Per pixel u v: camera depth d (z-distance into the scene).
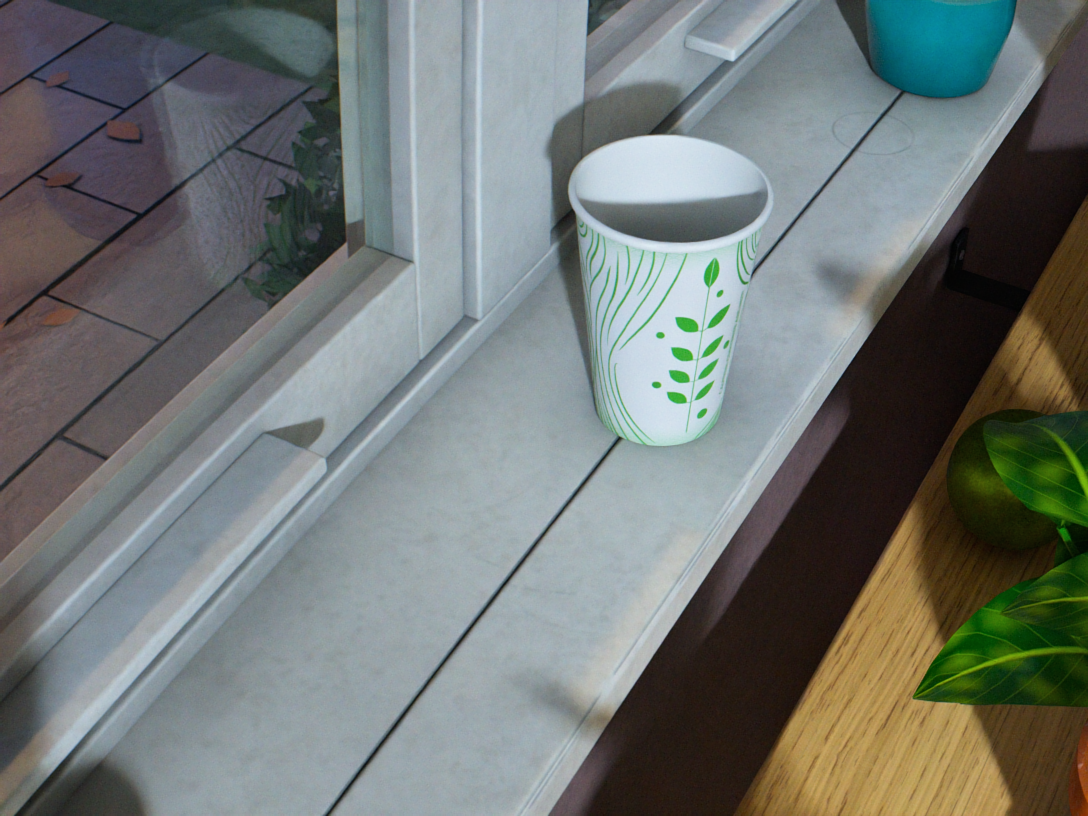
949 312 1.346
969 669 0.644
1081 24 1.143
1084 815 0.689
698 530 0.700
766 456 0.744
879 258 0.870
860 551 1.302
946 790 0.821
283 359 0.633
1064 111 1.558
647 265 0.667
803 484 1.073
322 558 0.647
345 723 0.589
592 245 0.674
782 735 0.829
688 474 0.724
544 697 0.618
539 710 0.613
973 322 1.456
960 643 0.652
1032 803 0.824
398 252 0.694
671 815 1.003
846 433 1.142
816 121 0.960
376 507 0.674
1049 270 1.174
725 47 0.895
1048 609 0.612
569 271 0.816
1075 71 1.547
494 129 0.712
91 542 0.543
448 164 0.695
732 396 0.768
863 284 0.851
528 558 0.670
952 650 0.652
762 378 0.782
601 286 0.684
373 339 0.678
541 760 0.595
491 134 0.711
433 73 0.659
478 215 0.724
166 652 0.580
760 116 0.954
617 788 0.883
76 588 0.526
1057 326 1.127
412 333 0.709
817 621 1.232
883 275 0.859
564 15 0.754
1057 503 0.594
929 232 0.908
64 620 0.521
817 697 0.851
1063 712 0.873
